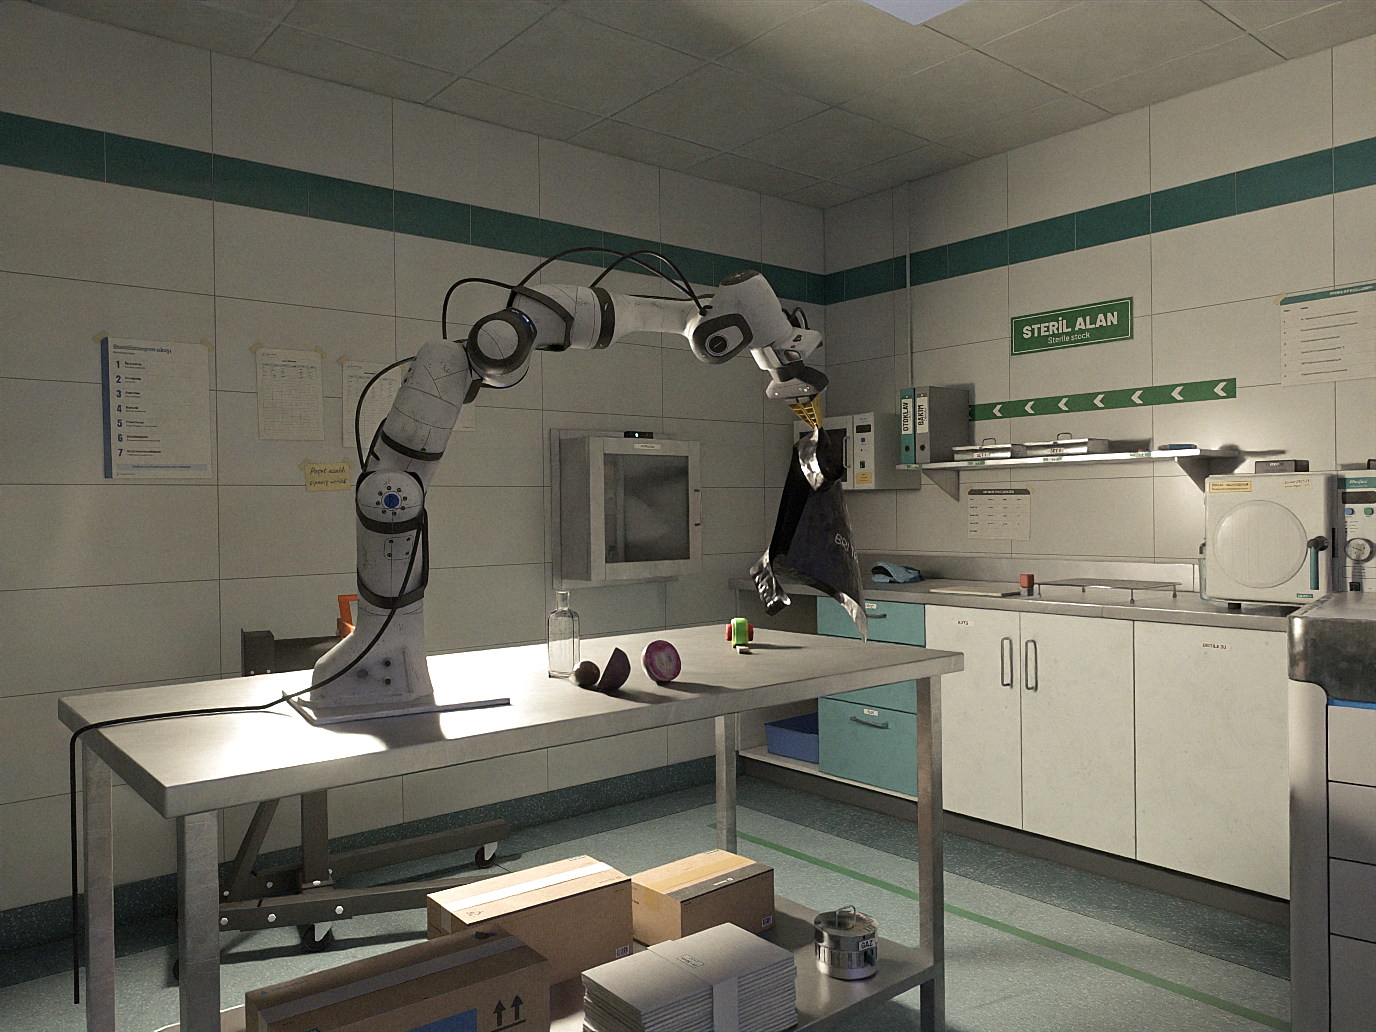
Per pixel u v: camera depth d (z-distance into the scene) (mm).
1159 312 3742
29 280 2900
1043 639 3419
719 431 4572
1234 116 3531
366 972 1624
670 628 4388
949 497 4467
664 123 3875
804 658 2175
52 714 2932
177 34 3105
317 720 1556
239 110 3266
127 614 3056
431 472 1804
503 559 3871
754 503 4709
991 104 3734
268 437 3314
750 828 3880
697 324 1832
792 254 4874
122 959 2807
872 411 4795
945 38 3201
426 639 3669
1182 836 3071
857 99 3671
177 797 1220
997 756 3563
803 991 2106
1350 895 1896
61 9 2943
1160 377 3743
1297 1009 1965
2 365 2859
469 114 3761
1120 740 3217
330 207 3453
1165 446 3494
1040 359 4117
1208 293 3607
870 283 4793
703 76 3458
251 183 3289
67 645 2957
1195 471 3539
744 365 4672
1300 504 2847
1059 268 4047
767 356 1858
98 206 3011
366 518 1654
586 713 1618
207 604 3199
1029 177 4143
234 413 3253
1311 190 3349
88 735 1593
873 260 4777
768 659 2168
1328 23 3136
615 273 4210
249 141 3285
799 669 2028
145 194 3092
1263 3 3004
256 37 3132
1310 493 2828
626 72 3418
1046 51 3303
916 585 4133
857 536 4877
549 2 2949
